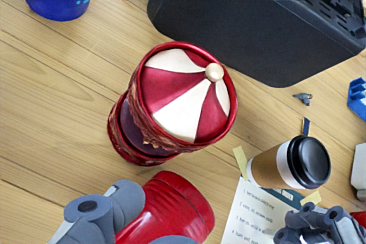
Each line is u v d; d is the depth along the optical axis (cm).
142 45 38.9
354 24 34.7
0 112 28.3
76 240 9.1
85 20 36.0
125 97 31.6
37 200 27.5
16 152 27.9
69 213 10.3
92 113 32.8
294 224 24.0
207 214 26.6
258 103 46.1
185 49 27.1
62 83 32.2
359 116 59.0
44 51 32.3
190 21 35.9
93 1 37.4
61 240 8.8
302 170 30.9
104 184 31.0
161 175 28.3
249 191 39.8
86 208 10.5
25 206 26.8
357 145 54.2
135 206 12.0
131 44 38.2
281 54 38.3
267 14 32.2
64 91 32.1
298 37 34.6
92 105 33.1
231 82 27.5
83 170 30.4
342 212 19.3
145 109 22.2
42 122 30.0
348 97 58.8
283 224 40.8
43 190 28.0
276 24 33.4
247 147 42.2
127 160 32.8
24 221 26.4
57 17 33.3
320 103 54.0
